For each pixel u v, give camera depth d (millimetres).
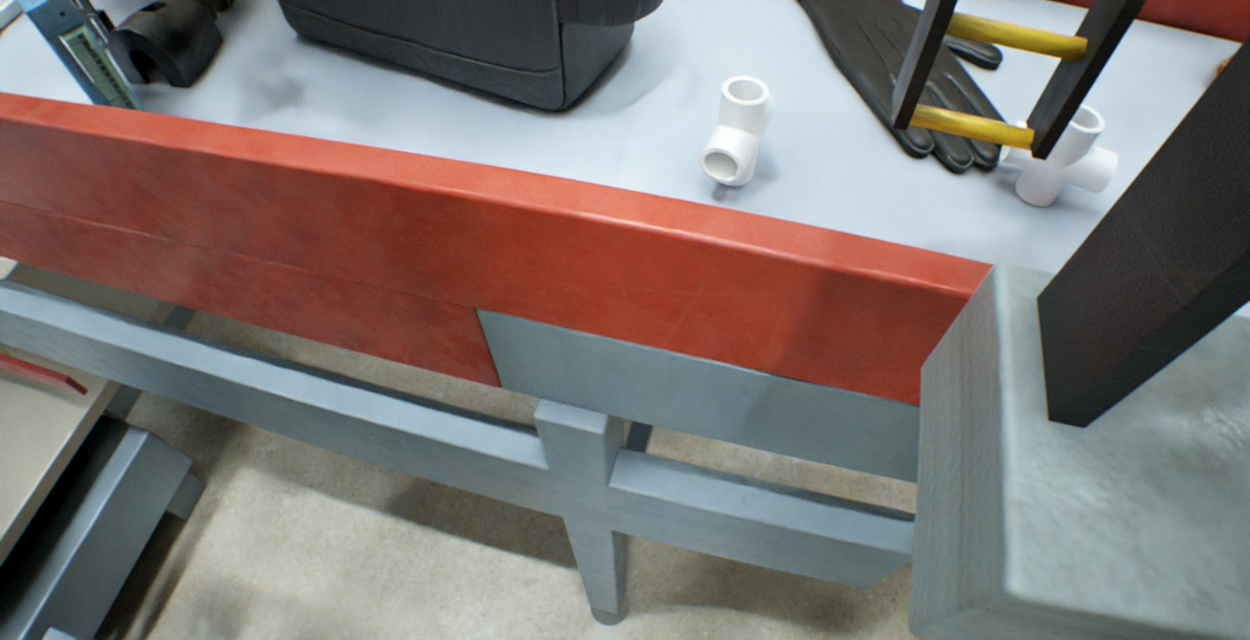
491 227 301
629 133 439
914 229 392
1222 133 66
